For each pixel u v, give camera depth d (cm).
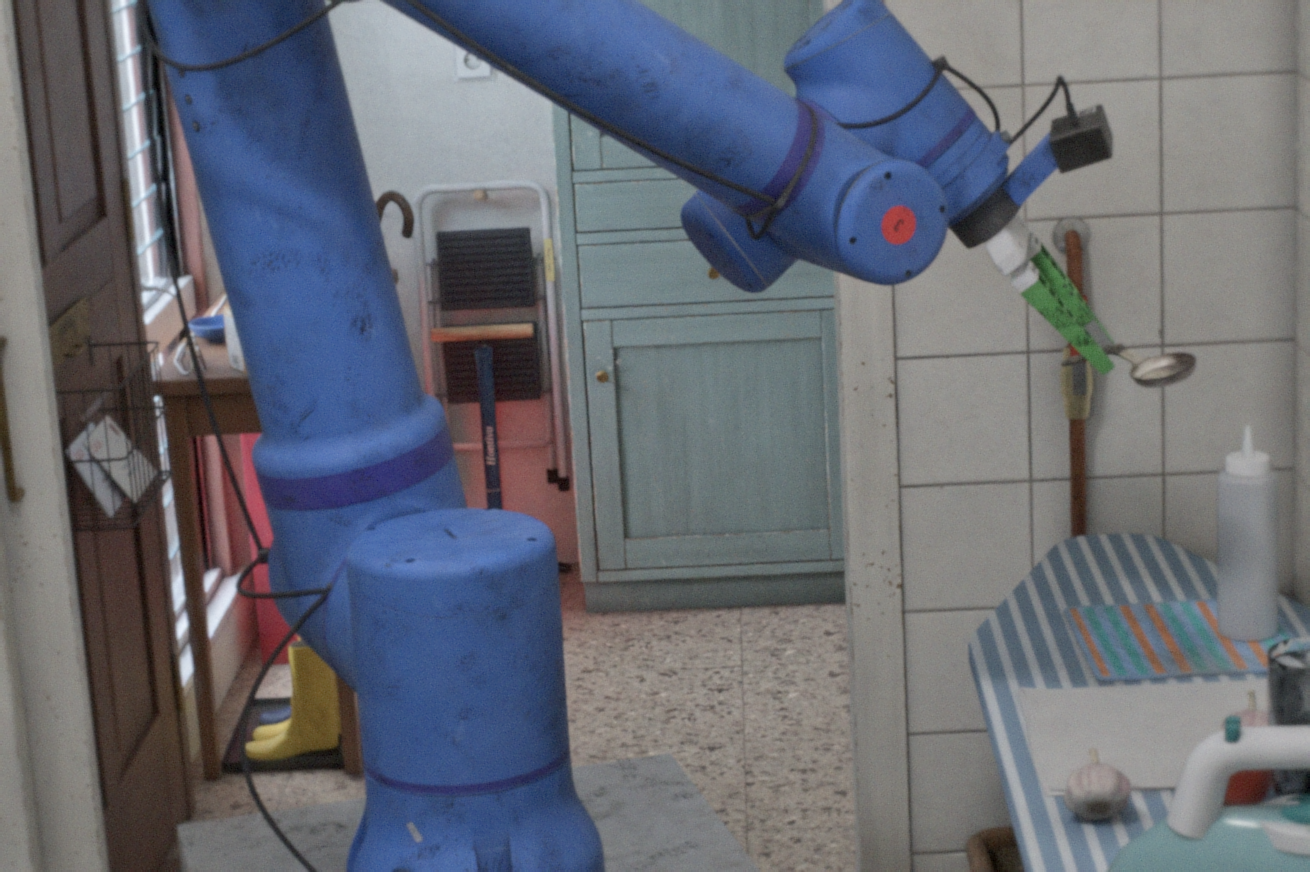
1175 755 232.6
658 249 535.5
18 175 308.4
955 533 312.3
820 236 211.5
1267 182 301.3
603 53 199.4
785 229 211.5
